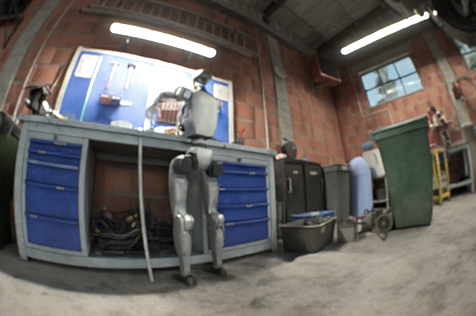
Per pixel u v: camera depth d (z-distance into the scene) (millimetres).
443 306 175
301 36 4633
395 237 1180
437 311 178
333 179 2744
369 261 893
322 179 2791
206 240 1251
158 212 1763
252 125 2717
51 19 1145
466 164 1690
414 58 2706
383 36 3308
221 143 1461
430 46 2238
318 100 4104
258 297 733
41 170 703
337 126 4434
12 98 891
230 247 1343
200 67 2406
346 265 945
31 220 589
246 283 913
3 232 443
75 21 1395
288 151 2691
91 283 627
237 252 1363
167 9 2181
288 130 3136
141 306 563
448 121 2033
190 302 675
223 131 2356
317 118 3869
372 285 594
